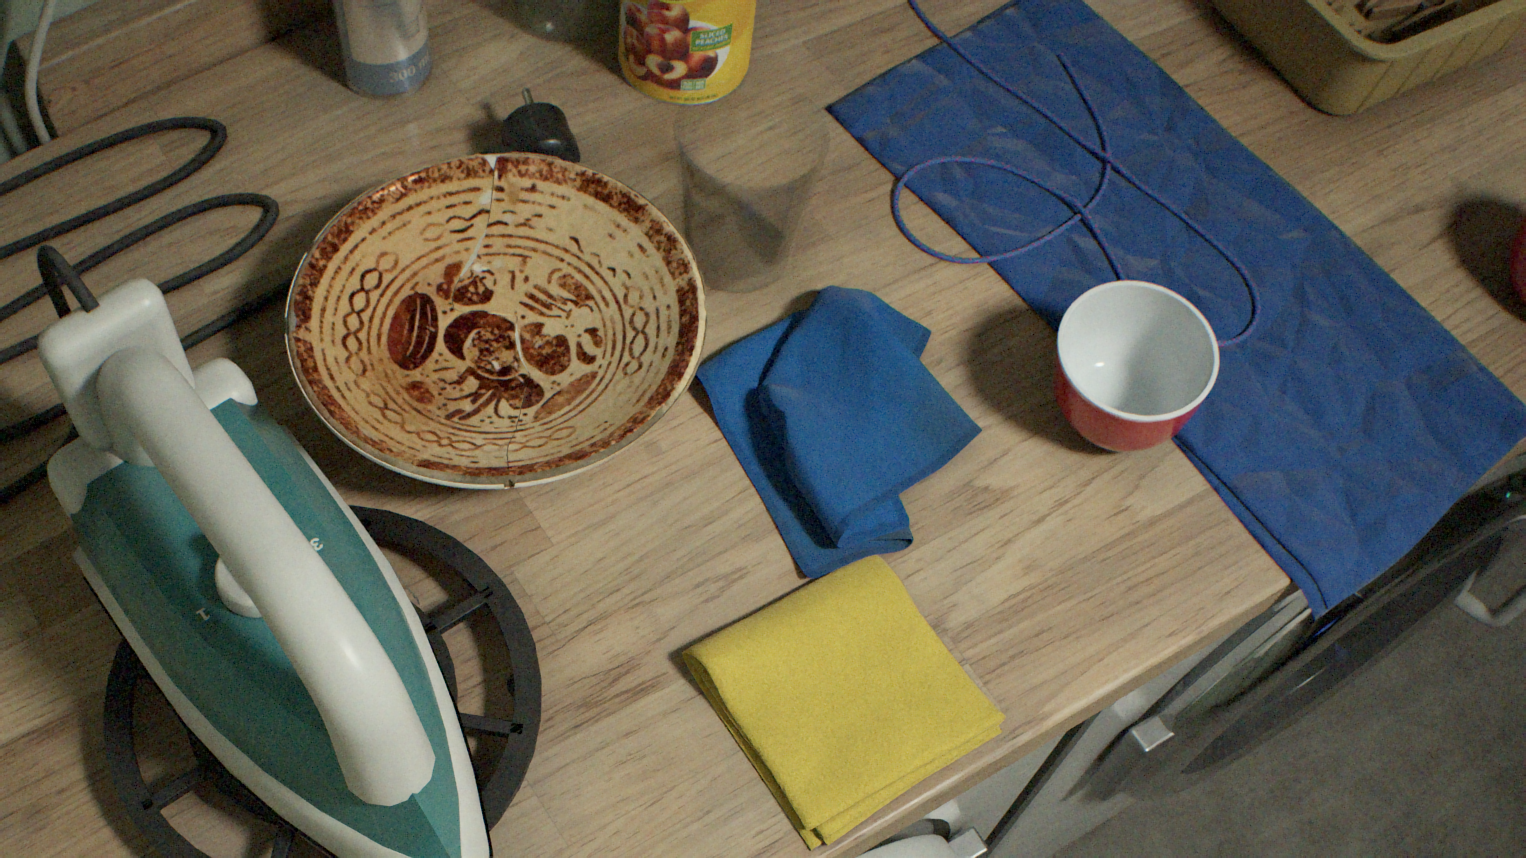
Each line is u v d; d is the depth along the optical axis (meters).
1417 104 0.836
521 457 0.703
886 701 0.700
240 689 0.613
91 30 0.782
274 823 0.670
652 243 0.738
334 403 0.705
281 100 0.825
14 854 0.683
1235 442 0.751
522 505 0.739
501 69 0.832
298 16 0.838
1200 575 0.729
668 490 0.742
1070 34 0.844
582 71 0.831
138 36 0.791
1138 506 0.741
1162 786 1.228
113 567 0.640
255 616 0.615
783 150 0.812
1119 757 1.169
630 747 0.699
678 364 0.710
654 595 0.723
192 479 0.551
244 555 0.540
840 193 0.803
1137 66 0.837
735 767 0.696
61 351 0.577
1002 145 0.813
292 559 0.537
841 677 0.704
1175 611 0.722
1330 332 0.775
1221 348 0.770
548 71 0.831
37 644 0.716
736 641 0.699
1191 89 0.834
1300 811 1.648
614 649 0.714
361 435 0.695
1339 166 0.817
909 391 0.739
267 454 0.642
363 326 0.738
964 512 0.738
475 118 0.820
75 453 0.640
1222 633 0.743
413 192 0.748
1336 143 0.823
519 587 0.725
